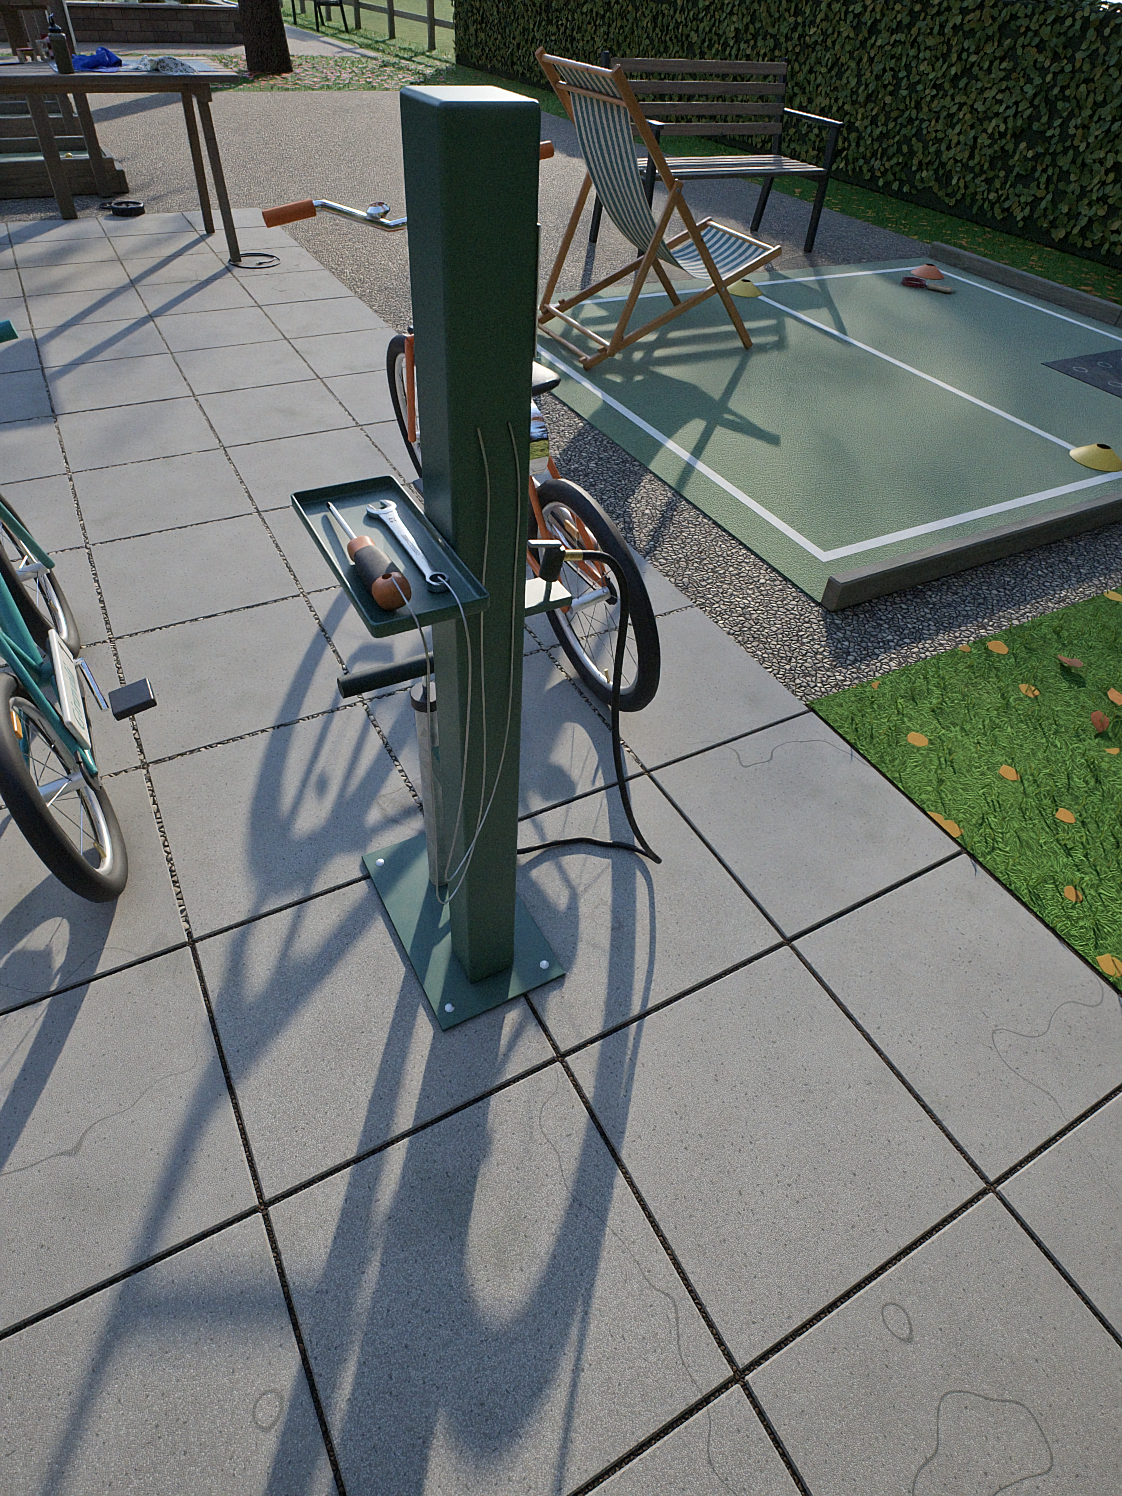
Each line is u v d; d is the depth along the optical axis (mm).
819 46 6460
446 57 12067
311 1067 1239
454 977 1352
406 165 622
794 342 3721
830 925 1479
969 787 1751
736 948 1433
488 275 637
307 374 3140
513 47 10129
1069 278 4913
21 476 2461
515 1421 954
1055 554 2493
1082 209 5192
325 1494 897
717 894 1513
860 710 1911
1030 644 2143
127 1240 1060
